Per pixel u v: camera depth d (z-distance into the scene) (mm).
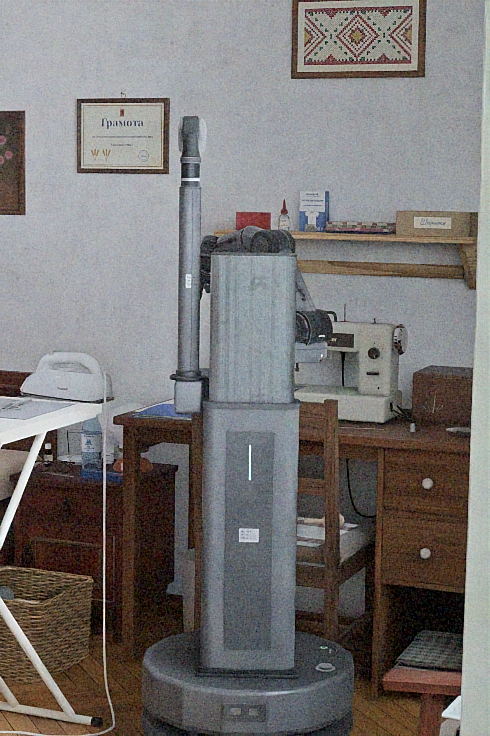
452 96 4299
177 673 3482
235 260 3362
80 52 4743
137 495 4242
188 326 3435
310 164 4488
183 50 4606
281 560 3431
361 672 4251
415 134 4354
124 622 4283
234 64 4546
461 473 3849
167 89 4641
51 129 4813
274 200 4545
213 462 3408
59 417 3489
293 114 4491
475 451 356
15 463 4712
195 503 3957
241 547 3428
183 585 4524
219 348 3389
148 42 4648
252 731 3370
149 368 4772
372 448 3946
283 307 3373
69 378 3775
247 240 3707
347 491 4558
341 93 4426
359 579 4574
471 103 4280
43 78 4804
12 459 4738
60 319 4877
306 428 3794
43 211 4858
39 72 4807
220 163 4600
